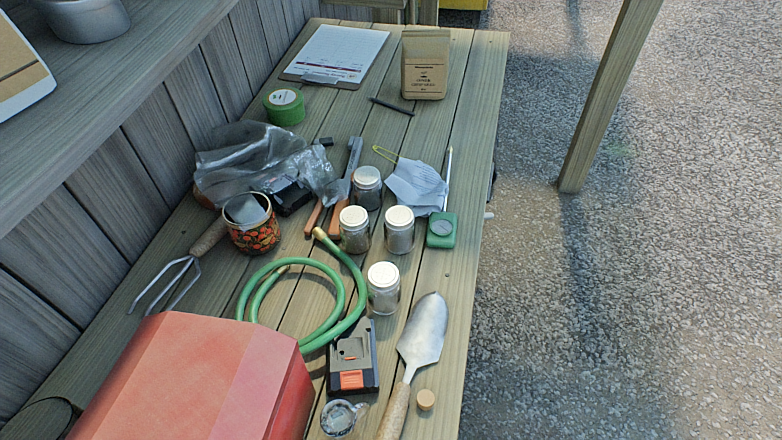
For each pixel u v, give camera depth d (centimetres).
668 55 284.5
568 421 150.1
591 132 188.4
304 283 83.6
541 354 164.7
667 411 151.7
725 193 211.0
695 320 171.6
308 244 89.4
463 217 92.5
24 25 60.2
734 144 231.3
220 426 49.2
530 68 283.3
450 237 86.9
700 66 275.1
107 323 80.0
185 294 83.1
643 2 150.2
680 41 293.5
